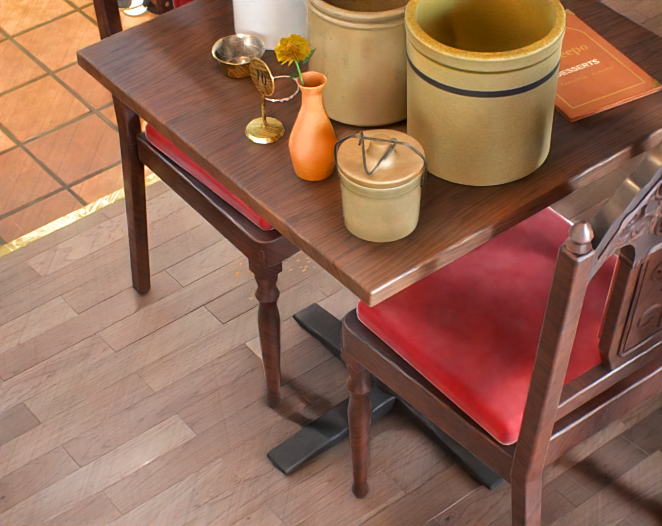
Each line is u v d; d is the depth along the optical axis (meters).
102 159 3.518
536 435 2.155
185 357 3.036
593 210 3.341
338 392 2.956
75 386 2.985
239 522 2.727
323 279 3.197
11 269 3.243
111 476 2.813
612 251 1.954
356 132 2.323
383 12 2.198
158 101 2.394
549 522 2.710
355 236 2.144
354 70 2.260
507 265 2.512
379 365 2.447
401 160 2.095
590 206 3.351
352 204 2.106
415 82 2.168
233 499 2.766
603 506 2.734
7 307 3.156
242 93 2.405
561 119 2.335
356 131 2.325
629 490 2.760
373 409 2.870
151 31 2.542
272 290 2.734
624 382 2.372
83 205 3.399
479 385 2.313
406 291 2.471
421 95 2.166
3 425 2.913
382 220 2.104
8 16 3.975
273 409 2.927
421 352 2.372
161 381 2.989
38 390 2.979
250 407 2.932
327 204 2.198
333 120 2.347
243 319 3.113
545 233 2.569
